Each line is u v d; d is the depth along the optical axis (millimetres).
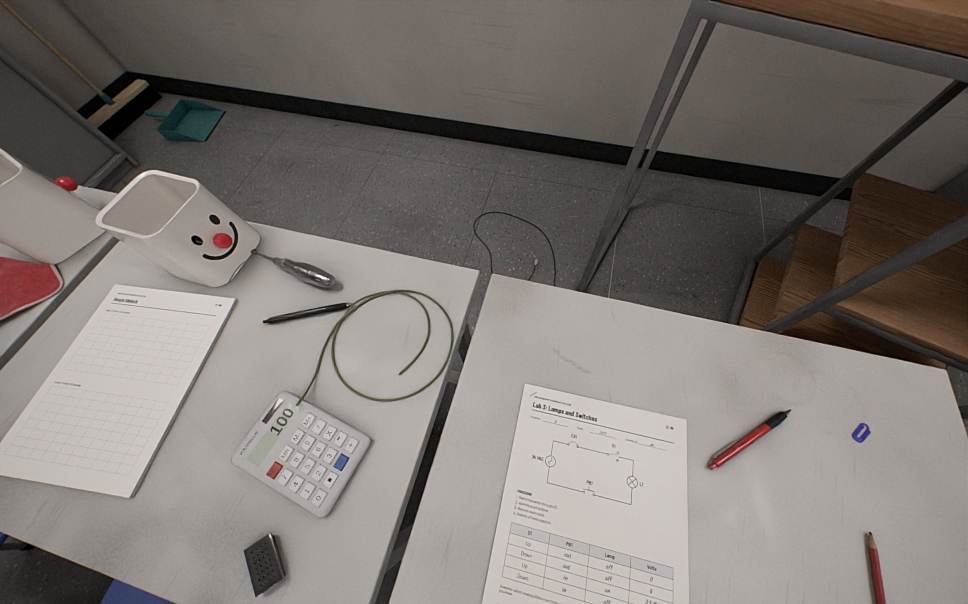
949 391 450
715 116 1372
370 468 429
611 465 421
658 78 1306
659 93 645
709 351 484
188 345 505
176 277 567
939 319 773
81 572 999
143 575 387
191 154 1798
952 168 1316
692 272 1391
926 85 1121
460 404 461
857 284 734
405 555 388
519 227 1520
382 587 963
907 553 376
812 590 364
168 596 378
